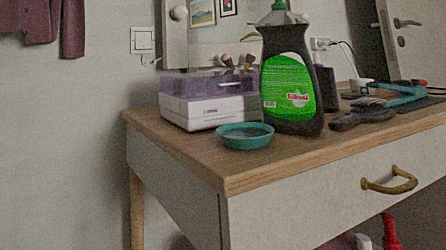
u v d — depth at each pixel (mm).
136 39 785
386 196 473
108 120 716
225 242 329
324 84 712
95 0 762
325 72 709
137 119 612
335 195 417
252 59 825
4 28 547
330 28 1240
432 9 1394
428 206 661
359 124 524
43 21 621
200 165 366
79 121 683
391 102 661
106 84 732
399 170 487
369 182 445
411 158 532
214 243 346
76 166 661
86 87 707
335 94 686
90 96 707
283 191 372
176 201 442
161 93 616
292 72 480
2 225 577
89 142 685
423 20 1310
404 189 428
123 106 741
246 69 817
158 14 845
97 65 730
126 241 681
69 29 676
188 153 401
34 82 654
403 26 1190
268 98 499
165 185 482
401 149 522
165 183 483
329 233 396
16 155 610
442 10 1462
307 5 1194
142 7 824
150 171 548
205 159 376
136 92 766
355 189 440
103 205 672
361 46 1329
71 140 667
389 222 540
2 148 601
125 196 699
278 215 361
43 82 663
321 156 399
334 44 1133
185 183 420
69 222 632
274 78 497
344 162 441
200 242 374
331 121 496
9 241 577
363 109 567
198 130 515
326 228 395
